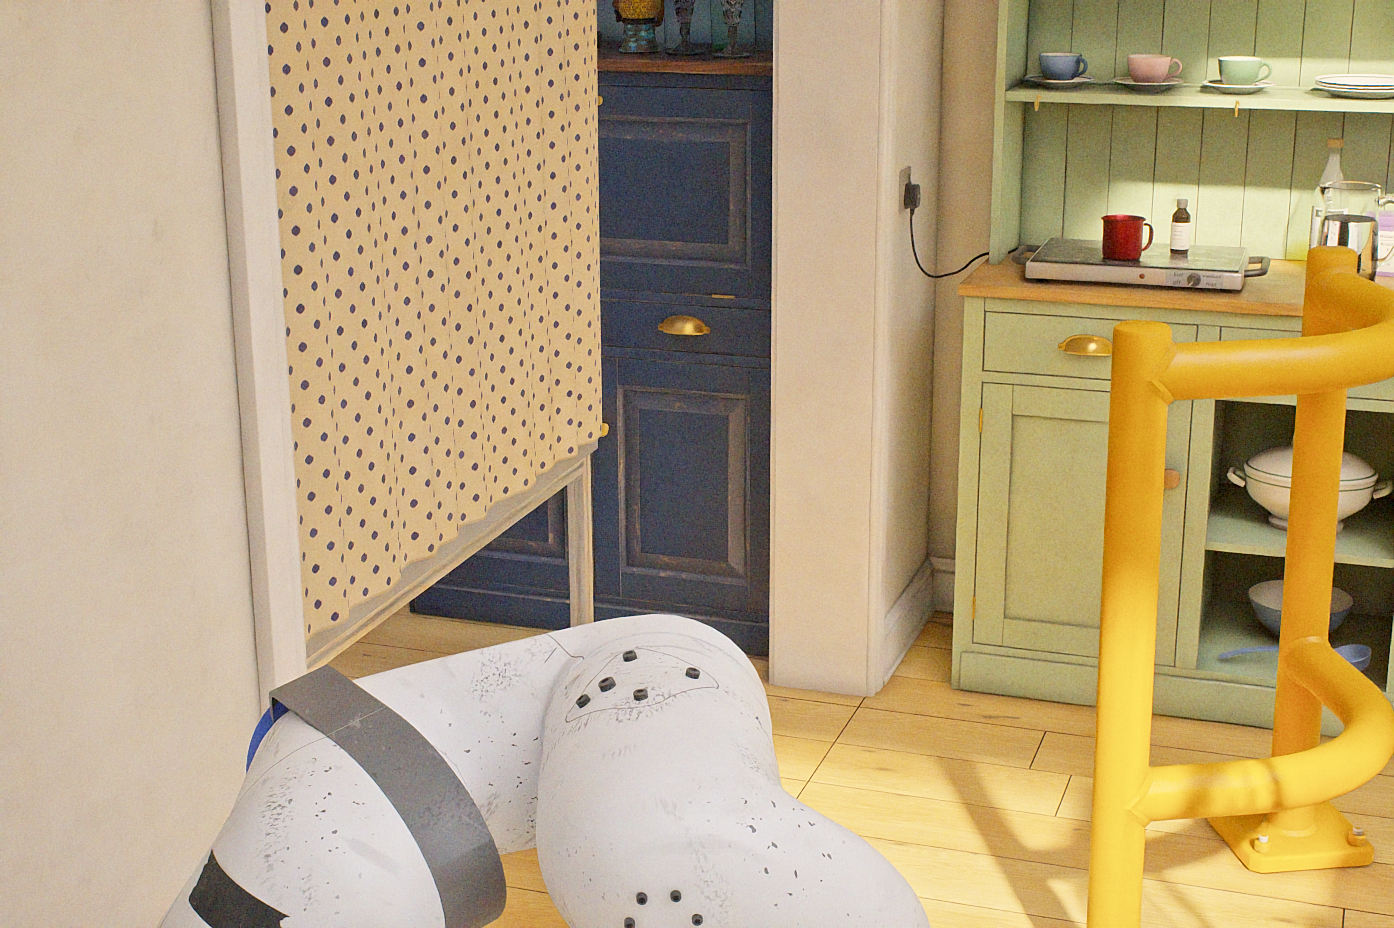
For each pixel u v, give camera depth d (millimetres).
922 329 4507
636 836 621
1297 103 3982
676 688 691
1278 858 3527
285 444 1886
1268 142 4245
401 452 2735
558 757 679
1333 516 3447
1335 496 3439
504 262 2985
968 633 4290
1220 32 4217
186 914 674
